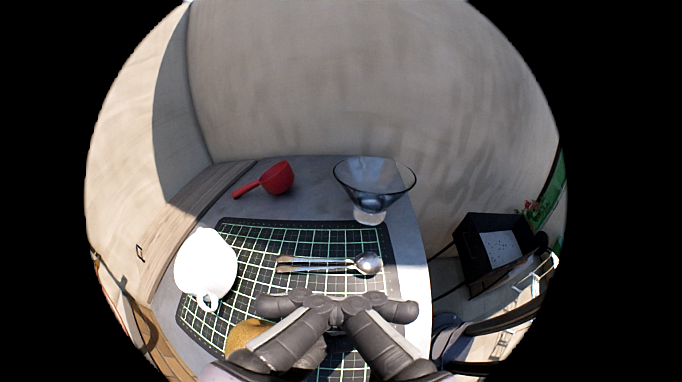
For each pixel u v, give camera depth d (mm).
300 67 295
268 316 53
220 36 162
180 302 95
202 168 576
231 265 138
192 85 313
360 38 200
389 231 207
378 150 435
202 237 155
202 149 551
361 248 188
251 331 62
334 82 318
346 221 231
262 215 264
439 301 546
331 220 236
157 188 302
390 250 178
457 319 354
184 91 300
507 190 290
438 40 113
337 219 240
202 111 423
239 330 60
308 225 232
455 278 623
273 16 145
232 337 52
